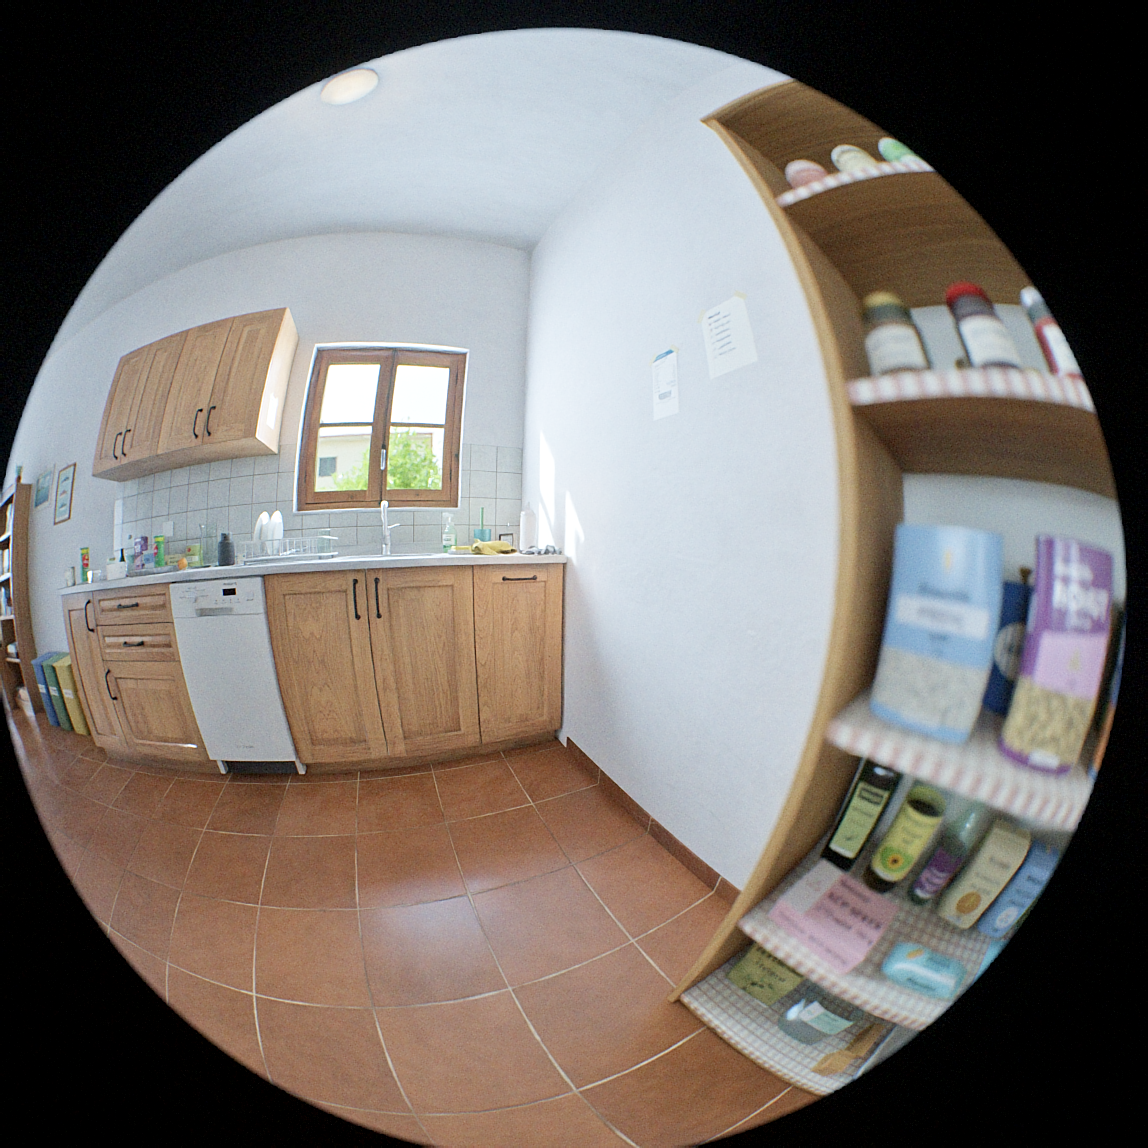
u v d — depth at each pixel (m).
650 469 0.957
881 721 0.234
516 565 1.371
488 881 0.788
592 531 1.272
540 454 1.666
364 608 1.136
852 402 0.212
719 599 0.771
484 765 1.402
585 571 1.334
